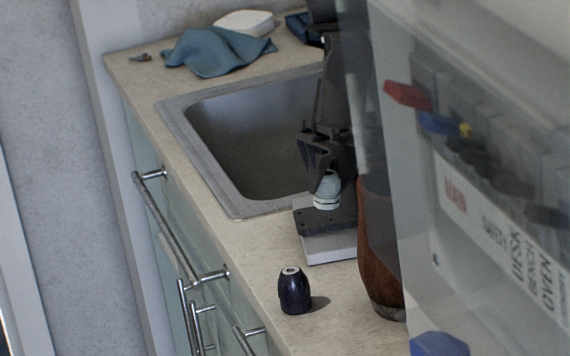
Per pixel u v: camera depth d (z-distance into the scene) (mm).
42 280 3407
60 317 3460
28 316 3415
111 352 3540
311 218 2152
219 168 2423
